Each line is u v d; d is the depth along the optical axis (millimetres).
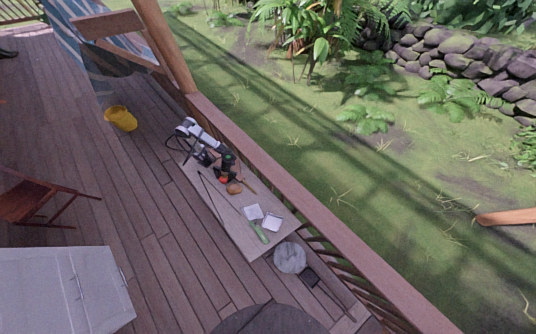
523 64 2365
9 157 2127
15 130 2365
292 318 1341
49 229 1681
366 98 2869
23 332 805
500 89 2613
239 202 1005
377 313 1140
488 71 2636
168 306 1377
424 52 3206
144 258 1555
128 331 1297
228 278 1479
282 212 976
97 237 1645
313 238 1220
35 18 4014
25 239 1631
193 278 1477
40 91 2824
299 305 1387
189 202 1838
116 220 1731
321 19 1991
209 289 1437
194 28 3924
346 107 2623
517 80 2513
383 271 730
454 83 2869
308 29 2202
